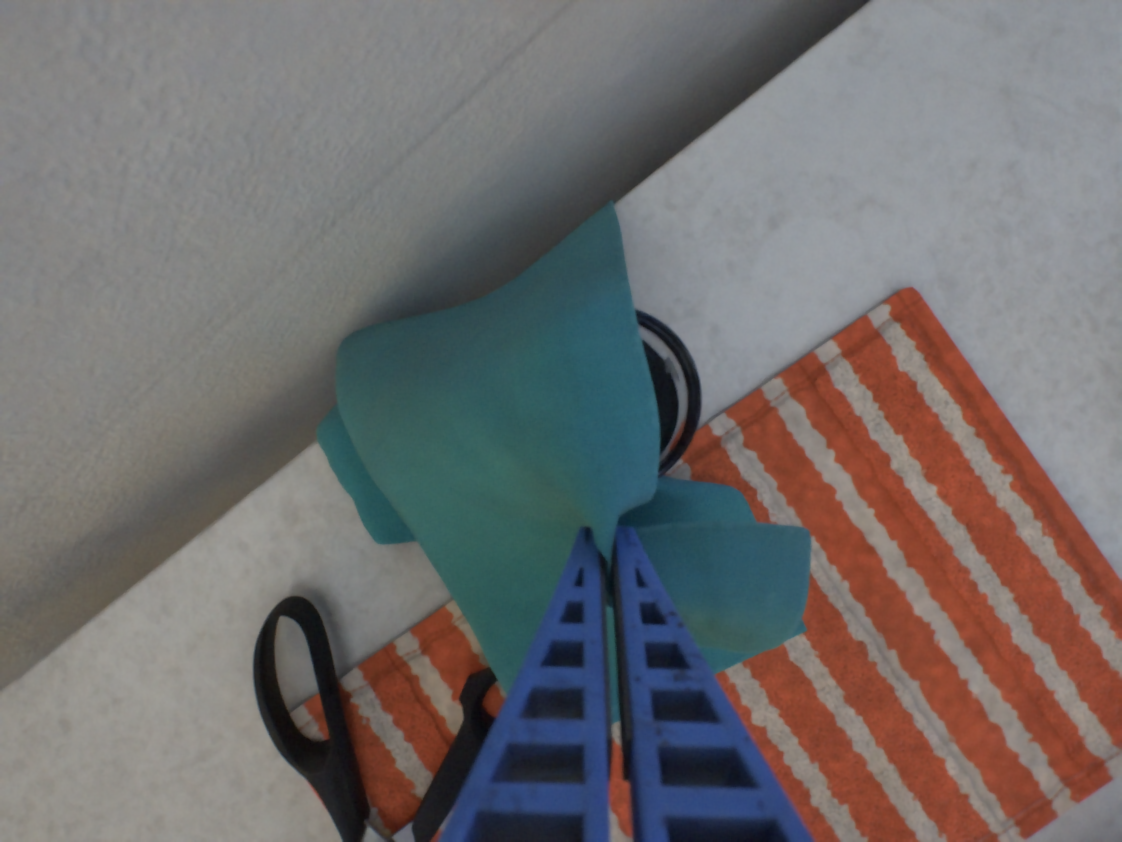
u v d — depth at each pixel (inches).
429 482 6.36
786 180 8.42
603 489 4.35
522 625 7.21
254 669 7.86
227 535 8.45
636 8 6.99
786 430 8.30
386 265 8.32
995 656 8.25
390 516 8.19
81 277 4.77
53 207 4.08
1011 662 8.25
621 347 4.97
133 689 8.45
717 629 5.20
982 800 8.24
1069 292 8.38
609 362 4.90
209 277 5.88
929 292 8.39
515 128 7.48
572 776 3.26
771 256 8.42
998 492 8.27
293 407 10.67
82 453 7.10
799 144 8.42
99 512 8.88
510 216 9.89
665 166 8.45
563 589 4.11
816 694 8.27
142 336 5.96
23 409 5.68
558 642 3.71
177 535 12.55
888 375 8.29
